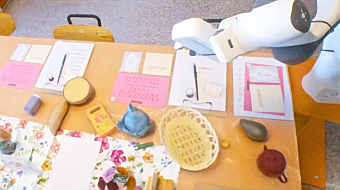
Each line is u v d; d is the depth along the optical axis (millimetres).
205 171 928
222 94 1101
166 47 1351
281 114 974
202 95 1124
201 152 977
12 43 1672
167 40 2363
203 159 951
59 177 1048
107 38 1560
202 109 1080
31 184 1060
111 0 2916
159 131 994
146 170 988
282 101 1004
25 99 1361
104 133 1099
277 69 1101
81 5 2989
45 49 1559
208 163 943
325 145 1467
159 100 1169
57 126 1178
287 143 903
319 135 1504
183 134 1037
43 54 1536
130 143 1075
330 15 590
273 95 1032
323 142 1471
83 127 1179
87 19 2811
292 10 481
